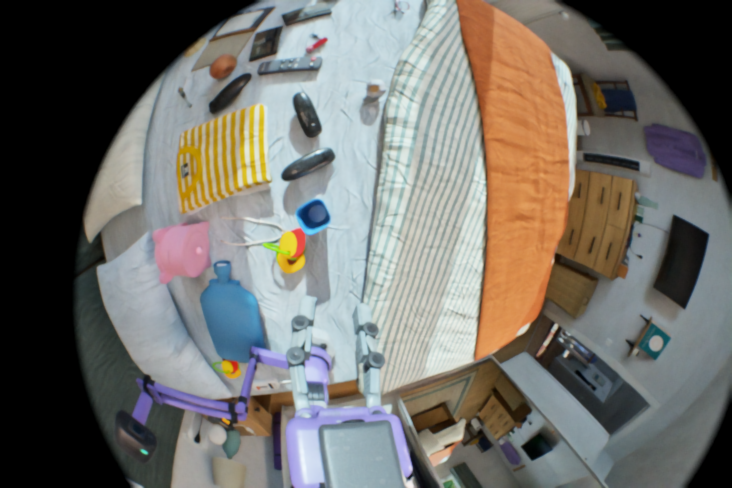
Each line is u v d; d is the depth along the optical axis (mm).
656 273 759
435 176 371
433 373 774
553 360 4275
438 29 125
